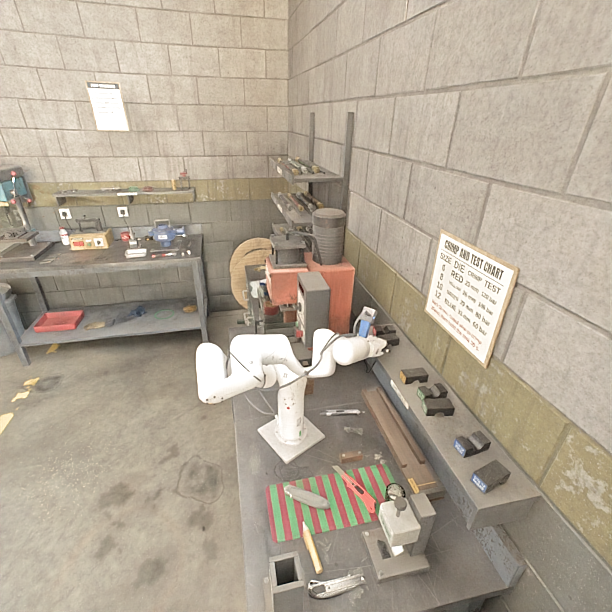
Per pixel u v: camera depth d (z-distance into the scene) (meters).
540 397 0.783
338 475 1.164
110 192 3.024
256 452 1.243
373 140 1.496
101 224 3.112
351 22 1.623
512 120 0.791
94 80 2.789
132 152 3.067
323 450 1.255
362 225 1.700
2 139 2.843
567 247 0.688
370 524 1.027
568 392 0.713
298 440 1.264
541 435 0.786
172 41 2.781
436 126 1.061
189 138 3.113
